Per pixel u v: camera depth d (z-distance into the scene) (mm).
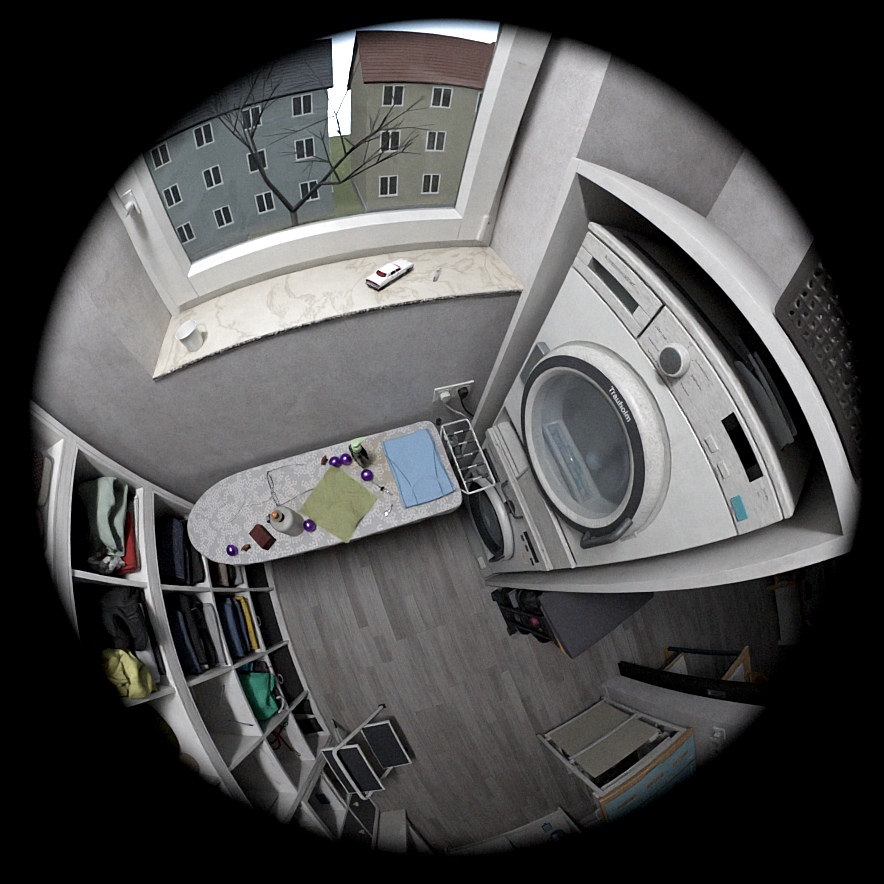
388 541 1786
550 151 435
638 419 440
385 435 1117
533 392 735
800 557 162
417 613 1613
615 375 471
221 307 596
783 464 238
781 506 223
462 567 1769
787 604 1476
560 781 1047
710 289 421
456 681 1440
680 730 657
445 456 1110
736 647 1510
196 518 865
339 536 933
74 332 242
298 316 598
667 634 1624
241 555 846
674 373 362
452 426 1381
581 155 384
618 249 395
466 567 1772
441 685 1419
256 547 870
